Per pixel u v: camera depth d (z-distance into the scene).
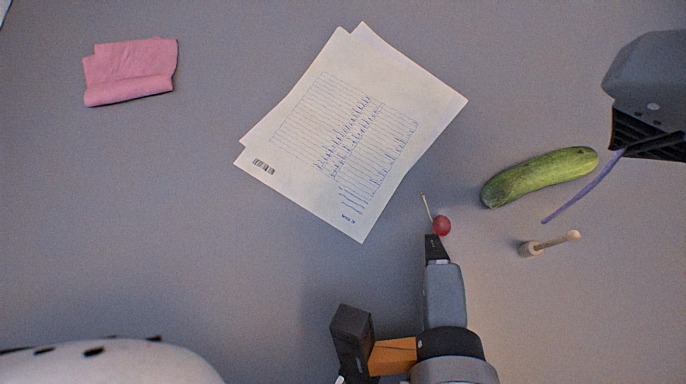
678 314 0.457
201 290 0.458
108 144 0.520
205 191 0.500
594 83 0.565
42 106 0.539
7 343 0.435
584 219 0.495
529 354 0.440
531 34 0.594
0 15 0.582
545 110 0.548
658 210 0.500
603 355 0.440
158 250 0.473
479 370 0.286
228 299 0.455
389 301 0.457
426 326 0.342
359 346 0.299
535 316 0.454
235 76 0.560
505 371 0.433
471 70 0.570
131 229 0.482
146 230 0.481
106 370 0.090
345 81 0.558
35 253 0.470
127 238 0.478
